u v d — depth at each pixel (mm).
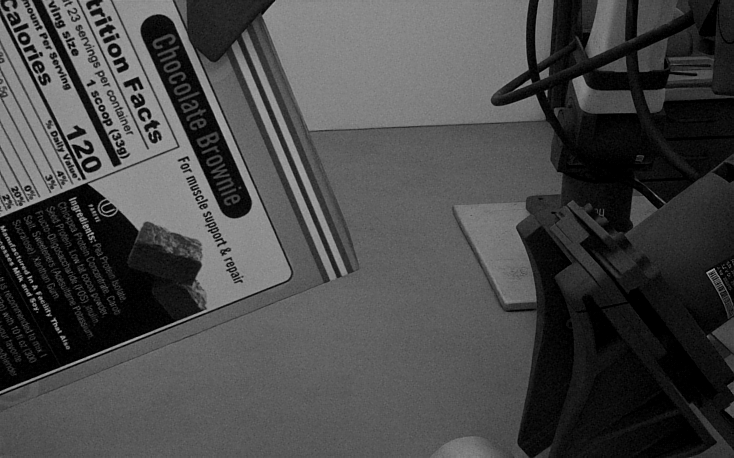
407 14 1109
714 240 339
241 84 293
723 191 345
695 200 351
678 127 2086
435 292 687
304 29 1106
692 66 2202
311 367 583
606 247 340
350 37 1115
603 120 666
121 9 281
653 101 643
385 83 1143
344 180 959
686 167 439
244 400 547
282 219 308
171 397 552
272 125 298
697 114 2077
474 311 655
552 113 645
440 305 665
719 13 359
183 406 542
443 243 782
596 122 666
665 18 596
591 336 327
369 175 974
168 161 298
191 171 300
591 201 712
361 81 1139
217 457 492
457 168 991
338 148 1080
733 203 340
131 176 298
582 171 712
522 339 612
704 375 344
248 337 624
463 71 1146
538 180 944
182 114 294
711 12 372
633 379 354
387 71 1137
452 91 1156
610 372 352
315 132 1154
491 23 1124
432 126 1170
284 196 306
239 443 504
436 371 574
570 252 348
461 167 994
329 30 1109
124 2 281
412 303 670
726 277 338
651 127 464
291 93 322
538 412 409
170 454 496
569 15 1105
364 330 630
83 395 557
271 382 566
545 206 815
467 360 587
